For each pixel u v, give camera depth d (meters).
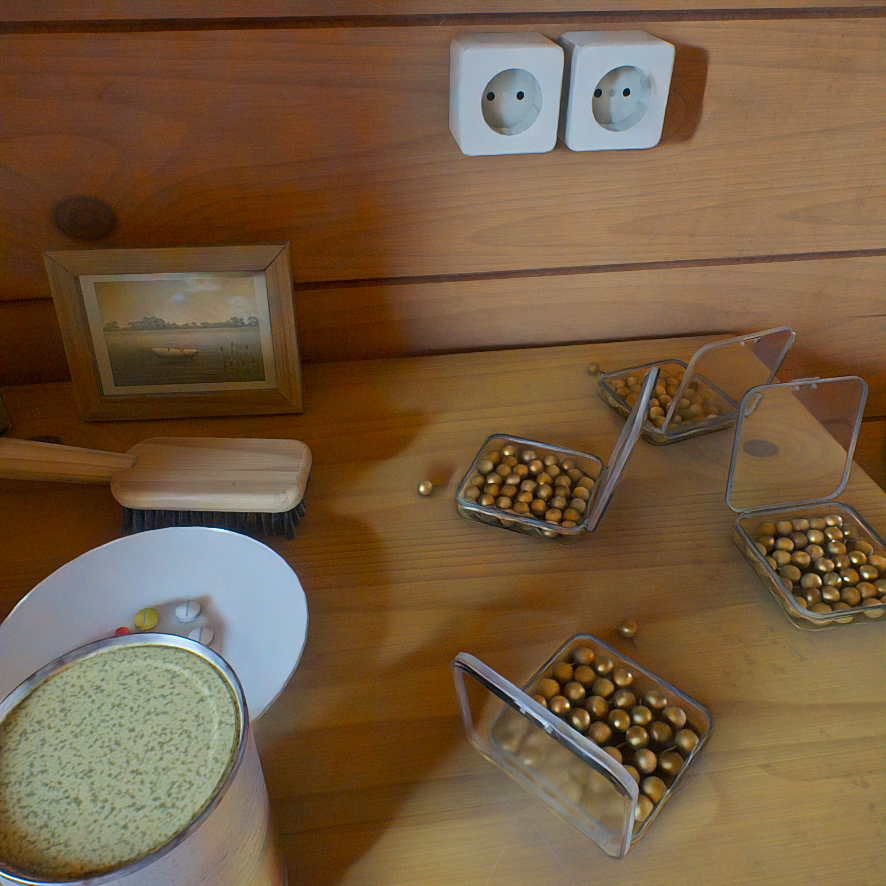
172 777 0.205
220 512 0.427
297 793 0.311
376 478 0.472
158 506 0.416
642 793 0.306
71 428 0.513
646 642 0.373
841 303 0.644
